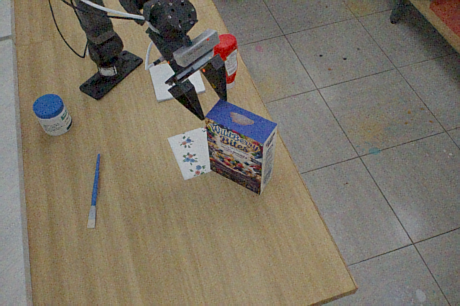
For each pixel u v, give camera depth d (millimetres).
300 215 1006
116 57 1232
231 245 967
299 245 963
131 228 997
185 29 793
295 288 909
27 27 1422
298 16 2626
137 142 1140
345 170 1983
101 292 914
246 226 993
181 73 858
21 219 980
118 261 952
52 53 1346
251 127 901
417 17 2595
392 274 1702
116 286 921
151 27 835
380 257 1743
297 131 2121
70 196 1050
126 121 1182
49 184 1071
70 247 974
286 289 908
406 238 1787
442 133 2092
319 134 2107
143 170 1088
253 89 1240
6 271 908
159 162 1101
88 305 899
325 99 2237
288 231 983
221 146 973
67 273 940
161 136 1149
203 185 1059
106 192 1054
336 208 1873
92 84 1250
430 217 1838
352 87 2280
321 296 898
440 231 1800
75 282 928
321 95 2254
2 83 1226
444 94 2236
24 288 887
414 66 2357
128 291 914
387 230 1809
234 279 923
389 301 1642
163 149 1125
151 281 925
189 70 865
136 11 841
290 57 2423
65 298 909
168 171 1085
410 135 2090
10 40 1333
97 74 1273
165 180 1070
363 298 1651
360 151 2043
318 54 2430
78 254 964
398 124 2130
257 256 951
